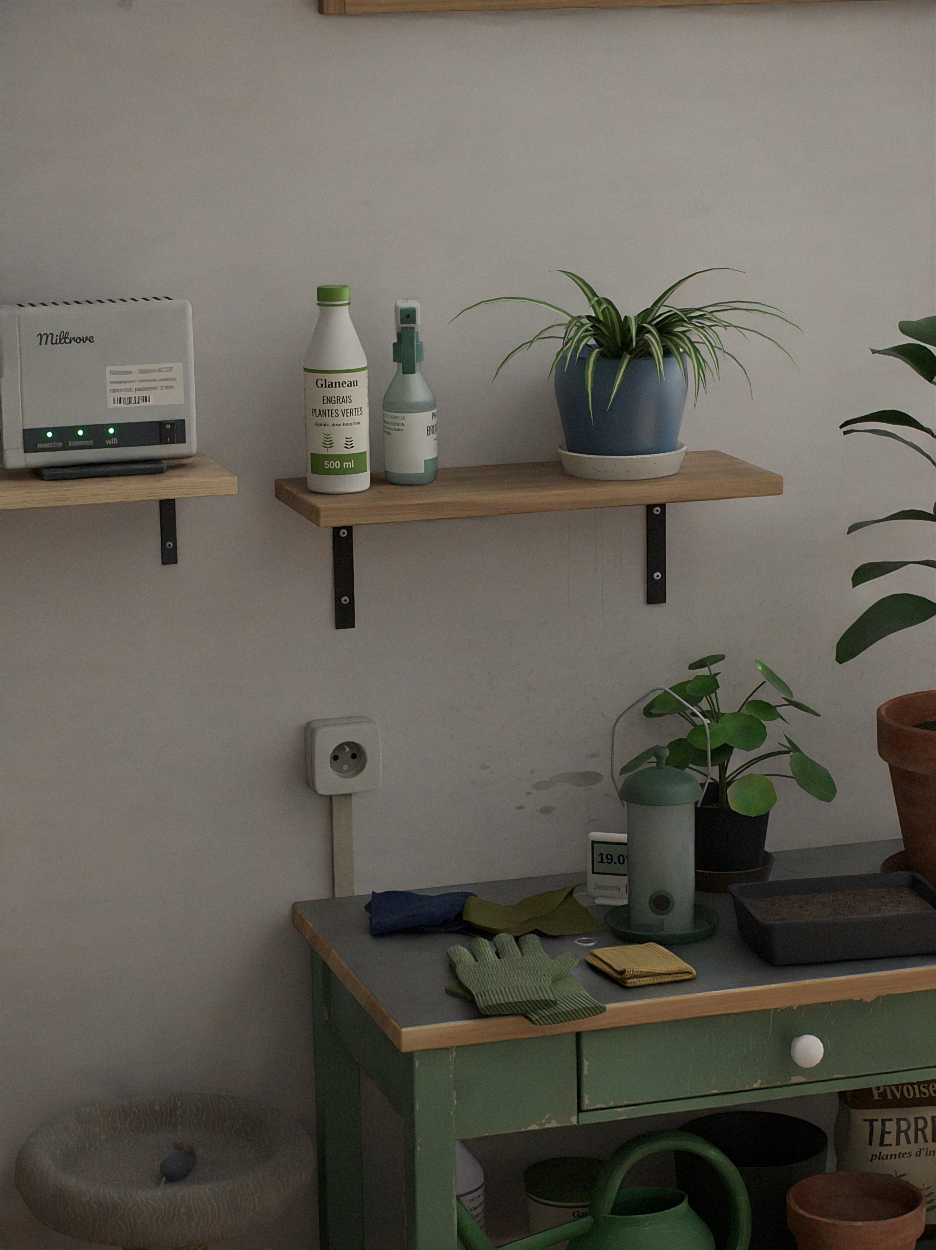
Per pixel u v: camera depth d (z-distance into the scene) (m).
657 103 3.261
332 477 3.115
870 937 3.061
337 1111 3.297
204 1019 3.314
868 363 3.386
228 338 3.178
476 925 3.182
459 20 3.183
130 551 3.192
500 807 3.364
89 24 3.077
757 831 3.295
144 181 3.123
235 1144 3.212
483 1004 2.911
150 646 3.218
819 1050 3.025
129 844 3.252
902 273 3.377
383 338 3.225
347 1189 3.318
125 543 3.189
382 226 3.202
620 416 3.151
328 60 3.152
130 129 3.108
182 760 3.251
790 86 3.299
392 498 3.092
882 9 3.312
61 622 3.186
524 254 3.251
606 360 3.141
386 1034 2.954
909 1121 3.372
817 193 3.331
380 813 3.326
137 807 3.247
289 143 3.157
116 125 3.104
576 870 3.404
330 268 3.195
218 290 3.166
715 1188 3.305
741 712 3.424
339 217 3.187
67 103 3.086
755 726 3.255
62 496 3.008
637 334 3.129
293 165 3.163
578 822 3.394
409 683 3.307
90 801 3.231
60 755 3.213
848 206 3.344
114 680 3.214
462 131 3.206
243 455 3.207
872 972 3.036
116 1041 3.290
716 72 3.272
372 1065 3.118
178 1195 3.008
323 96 3.158
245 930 3.308
